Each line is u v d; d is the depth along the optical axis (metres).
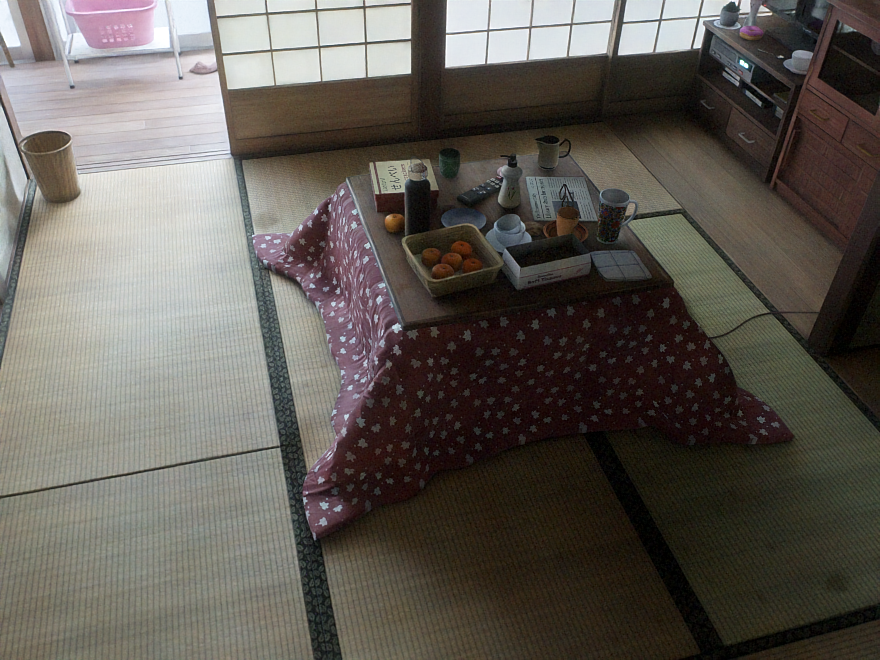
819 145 3.248
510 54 3.773
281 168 3.583
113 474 2.268
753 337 2.785
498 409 2.386
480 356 2.228
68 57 4.064
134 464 2.297
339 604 1.981
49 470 2.273
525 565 2.077
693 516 2.207
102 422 2.415
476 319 2.198
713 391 2.403
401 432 2.204
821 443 2.421
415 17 3.480
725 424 2.419
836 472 2.337
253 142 3.646
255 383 2.556
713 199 3.471
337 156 3.677
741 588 2.042
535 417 2.417
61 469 2.277
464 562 2.080
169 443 2.359
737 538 2.156
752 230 3.294
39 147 3.302
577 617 1.970
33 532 2.117
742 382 2.613
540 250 2.361
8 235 3.054
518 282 2.245
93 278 2.946
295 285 2.944
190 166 3.577
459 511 2.200
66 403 2.470
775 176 3.501
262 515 2.175
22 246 3.086
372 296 2.328
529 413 2.419
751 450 2.393
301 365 2.623
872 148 2.948
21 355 2.627
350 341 2.648
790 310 2.902
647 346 2.378
